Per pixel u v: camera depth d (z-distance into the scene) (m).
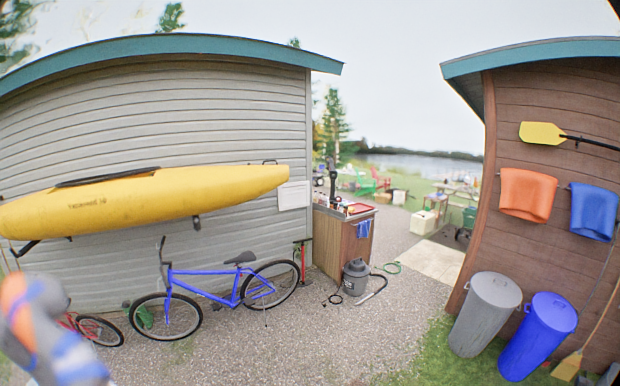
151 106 1.277
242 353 1.289
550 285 0.652
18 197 0.510
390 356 1.208
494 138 1.097
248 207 1.981
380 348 1.312
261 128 1.888
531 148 0.828
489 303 0.838
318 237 2.485
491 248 1.200
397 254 2.892
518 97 0.821
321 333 1.551
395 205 5.567
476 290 0.991
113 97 1.052
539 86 0.625
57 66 0.473
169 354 1.103
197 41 1.115
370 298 1.987
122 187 0.797
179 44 1.054
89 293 1.087
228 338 1.432
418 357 1.126
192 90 1.451
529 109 0.767
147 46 0.917
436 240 3.220
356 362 1.205
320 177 8.502
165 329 1.365
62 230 0.559
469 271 1.380
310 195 2.368
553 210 0.701
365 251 2.383
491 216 1.202
